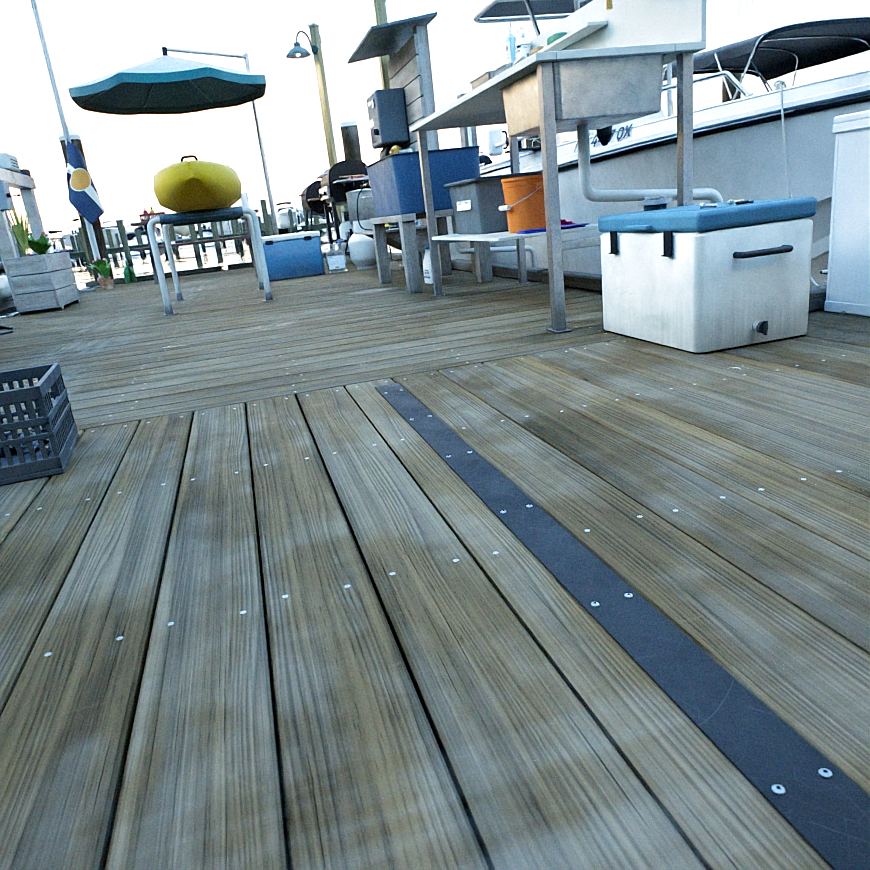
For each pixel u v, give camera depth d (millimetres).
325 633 843
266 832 575
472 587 908
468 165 4243
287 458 1499
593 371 1930
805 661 700
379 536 1084
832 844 505
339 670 770
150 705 750
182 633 880
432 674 747
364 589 933
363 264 6787
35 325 5074
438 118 3377
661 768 593
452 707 694
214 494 1342
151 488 1412
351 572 982
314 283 5894
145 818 603
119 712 743
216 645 846
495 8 6245
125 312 5272
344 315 3678
